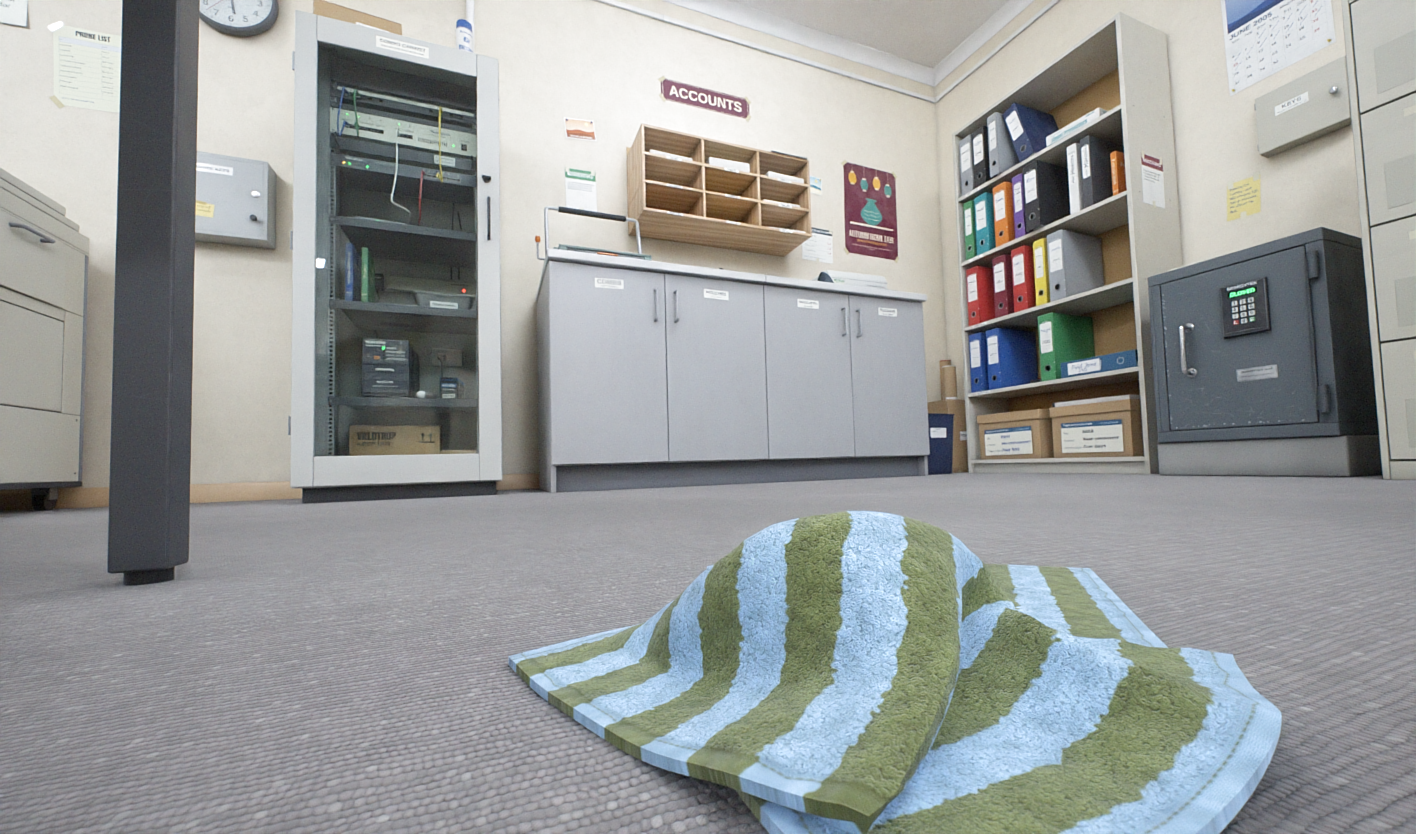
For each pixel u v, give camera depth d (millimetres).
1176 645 257
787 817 134
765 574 205
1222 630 276
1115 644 222
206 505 1827
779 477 2441
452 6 2508
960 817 132
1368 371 1677
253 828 142
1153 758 149
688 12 2977
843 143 3339
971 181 2984
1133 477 1930
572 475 2090
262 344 2162
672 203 2724
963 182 3034
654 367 2169
